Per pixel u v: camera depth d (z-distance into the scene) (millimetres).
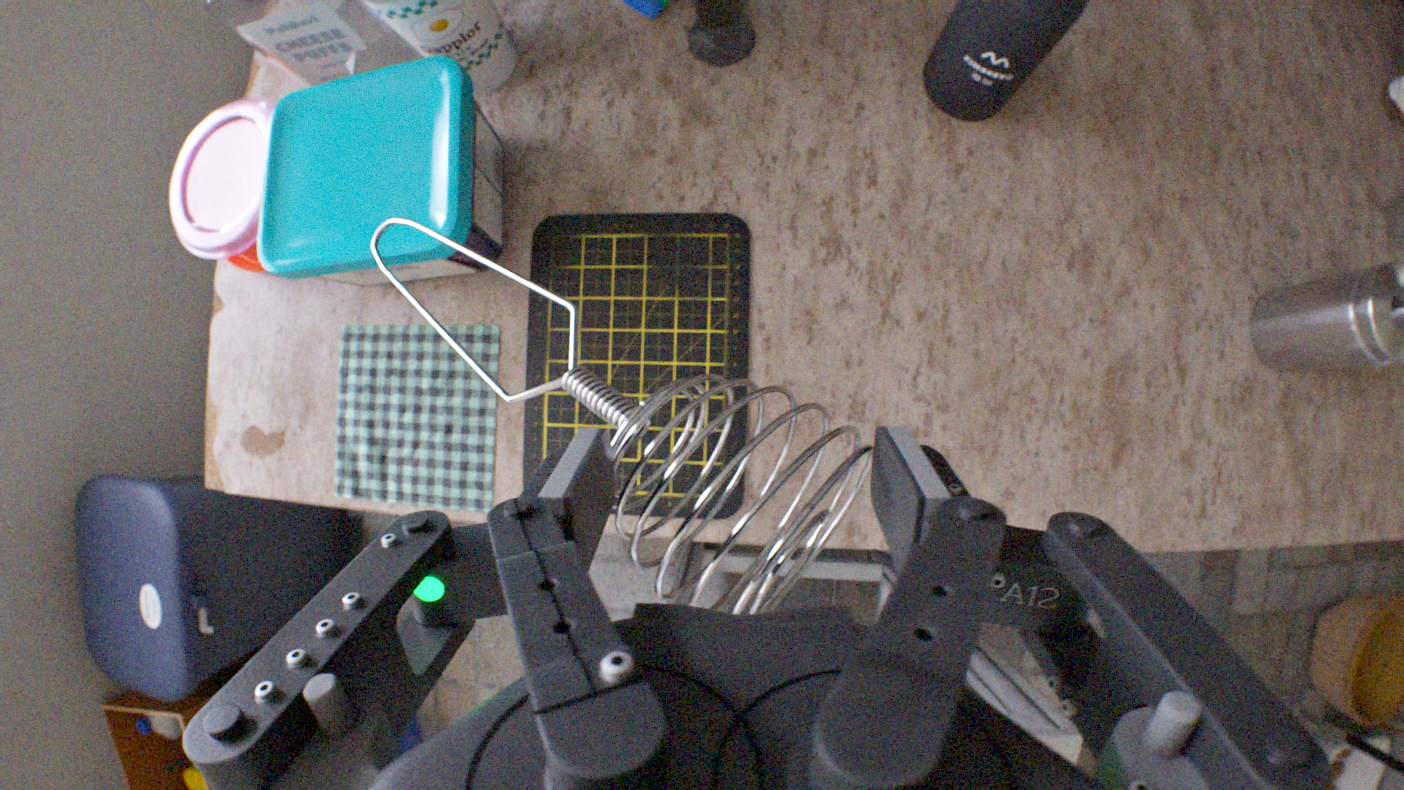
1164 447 397
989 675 635
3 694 765
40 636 872
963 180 419
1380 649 1042
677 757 56
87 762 930
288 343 485
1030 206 413
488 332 460
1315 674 1069
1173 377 396
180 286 1267
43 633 881
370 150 364
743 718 61
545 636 68
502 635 1403
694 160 444
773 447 434
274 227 372
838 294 430
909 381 423
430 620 102
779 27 438
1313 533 374
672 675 68
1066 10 272
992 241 416
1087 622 90
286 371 484
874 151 428
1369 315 264
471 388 461
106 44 931
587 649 65
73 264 959
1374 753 839
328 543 1362
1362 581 1117
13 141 774
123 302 1101
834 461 429
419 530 99
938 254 421
